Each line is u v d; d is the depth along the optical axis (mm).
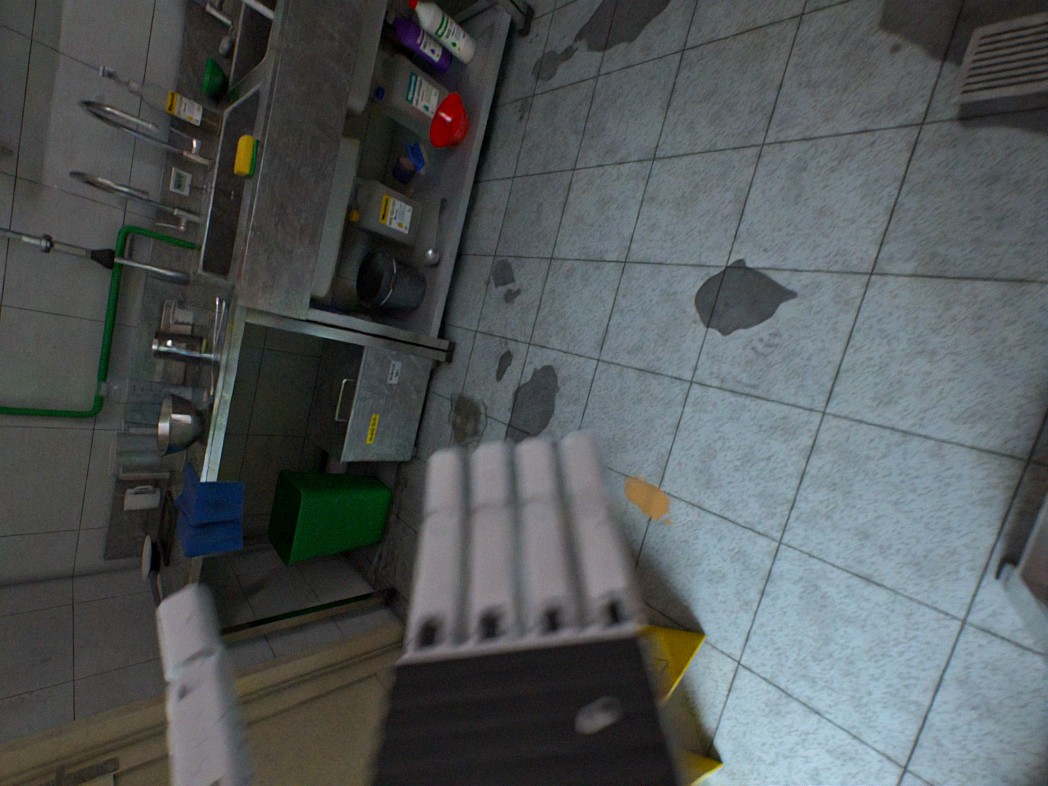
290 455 2147
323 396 1846
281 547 1877
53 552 1632
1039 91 769
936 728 786
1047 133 758
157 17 1466
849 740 866
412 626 143
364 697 1611
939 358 826
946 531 800
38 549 1601
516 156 1676
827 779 883
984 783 742
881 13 934
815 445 947
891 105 909
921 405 838
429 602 149
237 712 135
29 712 1177
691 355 1148
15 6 1267
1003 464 759
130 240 1559
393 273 1630
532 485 181
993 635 750
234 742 123
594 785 95
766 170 1063
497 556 159
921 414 836
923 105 874
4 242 1364
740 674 1005
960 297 814
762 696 972
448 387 1835
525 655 121
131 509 1625
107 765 1177
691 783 94
